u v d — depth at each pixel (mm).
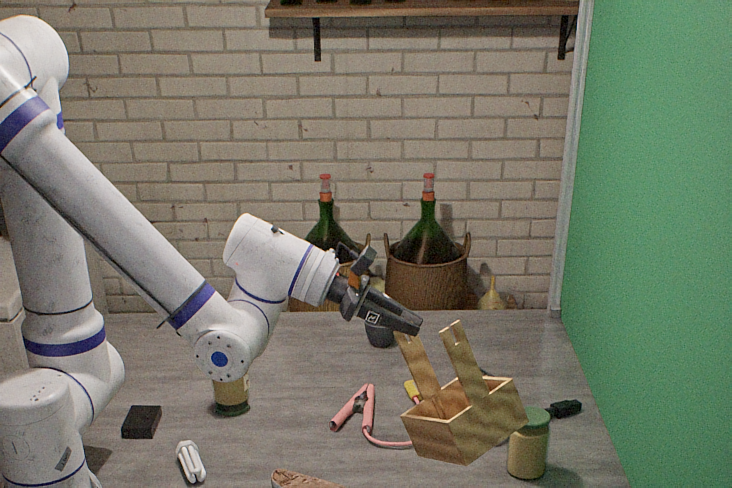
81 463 1851
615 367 2084
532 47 3289
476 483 1989
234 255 1677
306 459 2071
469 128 3443
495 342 2538
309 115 3418
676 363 1673
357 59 3312
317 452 2094
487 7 2991
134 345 2539
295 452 2094
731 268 1416
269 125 3439
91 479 1902
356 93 3376
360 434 2155
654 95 1783
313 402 2278
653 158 1793
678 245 1655
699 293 1553
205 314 1604
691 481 1602
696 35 1554
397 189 3570
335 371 2408
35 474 1784
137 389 2338
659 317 1767
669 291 1707
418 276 3338
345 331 2601
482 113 3413
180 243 3692
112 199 1540
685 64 1609
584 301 2373
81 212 1527
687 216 1607
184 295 1589
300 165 3523
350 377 2381
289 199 3592
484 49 3295
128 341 2560
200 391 2327
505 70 3332
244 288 1715
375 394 2308
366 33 3267
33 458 1765
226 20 3242
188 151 3493
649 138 1817
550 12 2990
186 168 3527
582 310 2396
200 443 2128
